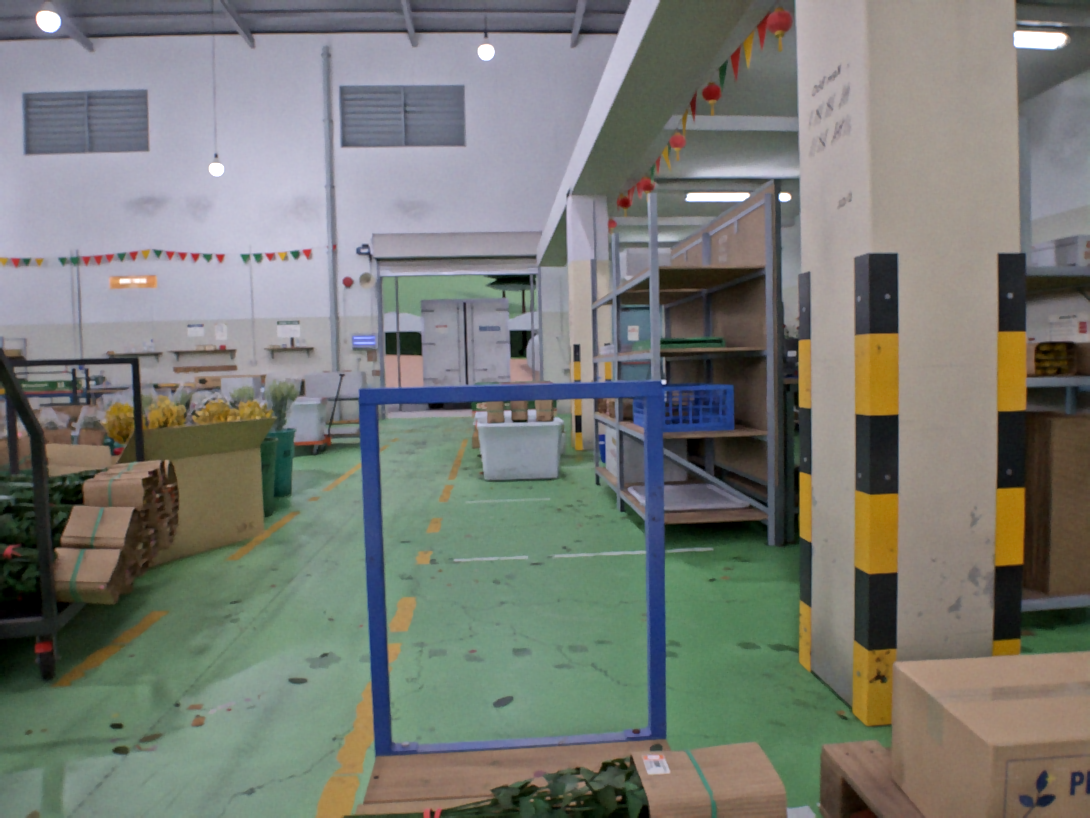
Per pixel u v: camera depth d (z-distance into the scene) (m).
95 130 13.696
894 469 1.750
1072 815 1.003
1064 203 5.405
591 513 4.559
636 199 9.146
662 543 1.345
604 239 7.934
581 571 3.263
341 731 1.836
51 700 2.017
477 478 6.153
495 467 5.948
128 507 2.332
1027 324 5.858
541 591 2.983
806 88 2.026
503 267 14.200
